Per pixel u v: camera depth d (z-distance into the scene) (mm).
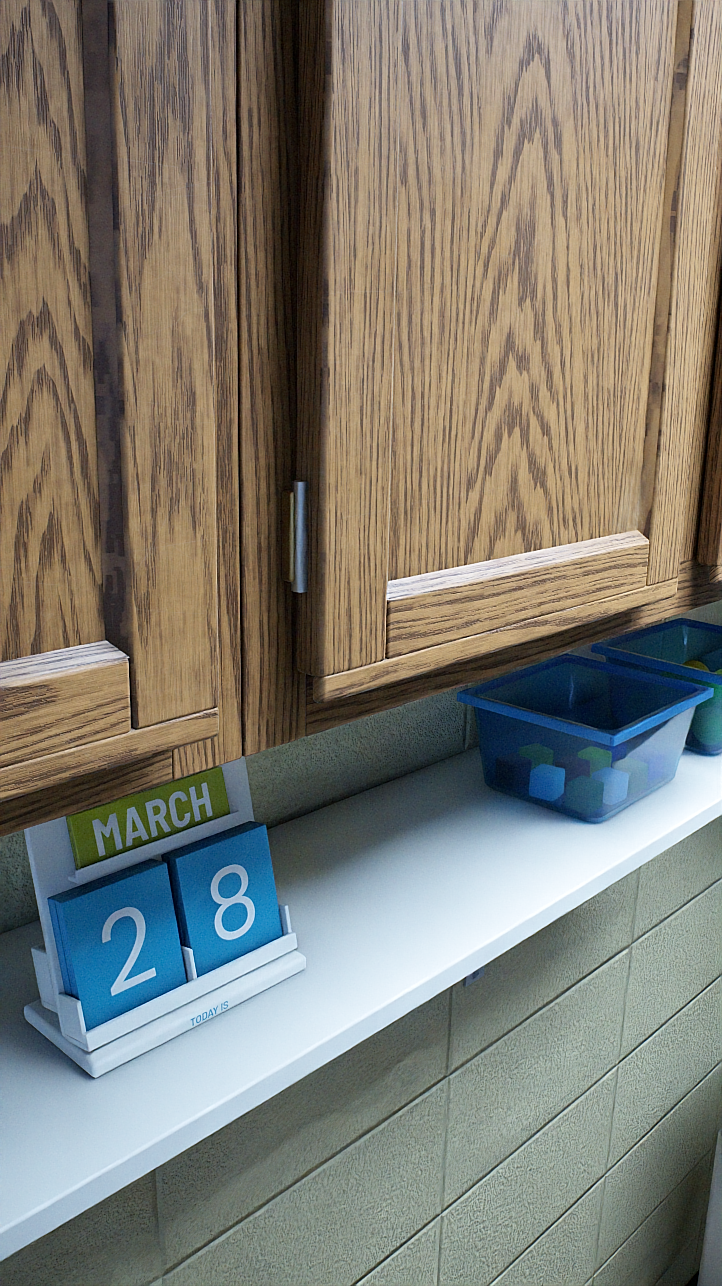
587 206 560
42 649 380
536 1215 1491
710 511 739
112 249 362
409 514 507
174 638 413
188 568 411
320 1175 1101
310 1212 1102
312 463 456
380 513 482
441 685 575
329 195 424
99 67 346
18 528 364
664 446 654
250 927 709
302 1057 642
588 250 568
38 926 773
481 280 511
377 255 449
